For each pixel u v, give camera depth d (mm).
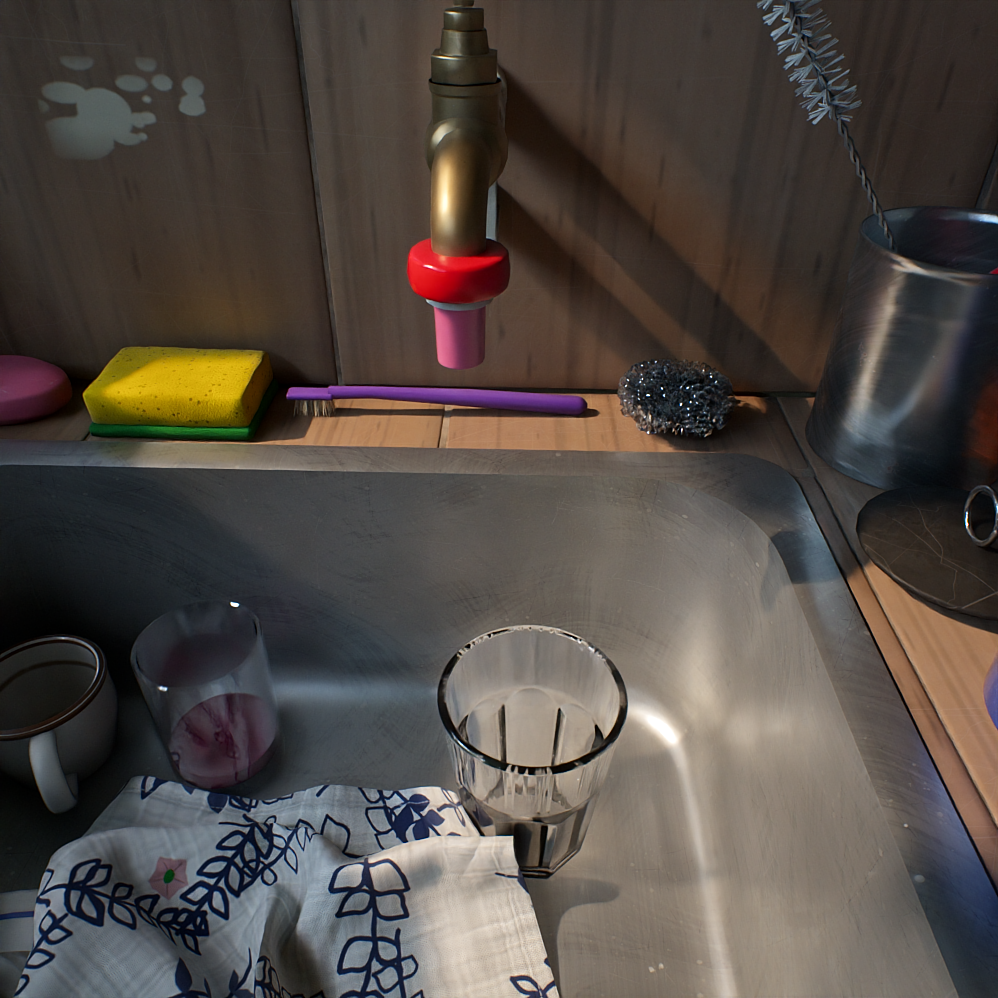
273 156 444
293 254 475
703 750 470
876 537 381
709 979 387
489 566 475
